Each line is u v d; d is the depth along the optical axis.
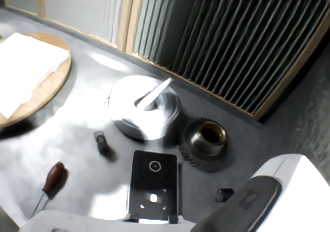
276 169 0.051
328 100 0.269
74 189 0.344
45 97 0.405
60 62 0.477
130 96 0.458
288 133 0.380
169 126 0.449
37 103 0.389
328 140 0.229
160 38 0.556
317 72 0.343
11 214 0.258
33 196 0.303
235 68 0.505
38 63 0.440
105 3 0.525
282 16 0.343
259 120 0.589
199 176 0.432
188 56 0.559
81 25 0.612
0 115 0.338
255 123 0.559
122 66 0.589
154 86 0.490
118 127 0.440
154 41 0.543
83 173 0.370
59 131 0.410
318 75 0.335
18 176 0.314
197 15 0.466
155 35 0.526
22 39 0.485
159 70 0.584
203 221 0.054
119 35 0.565
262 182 0.050
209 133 0.514
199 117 0.539
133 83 0.480
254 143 0.531
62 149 0.387
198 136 0.434
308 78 0.381
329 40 0.316
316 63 0.359
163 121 0.436
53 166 0.339
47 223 0.105
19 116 0.356
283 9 0.340
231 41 0.445
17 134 0.368
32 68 0.432
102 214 0.330
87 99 0.485
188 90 0.589
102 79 0.539
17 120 0.355
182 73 0.598
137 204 0.343
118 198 0.359
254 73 0.486
